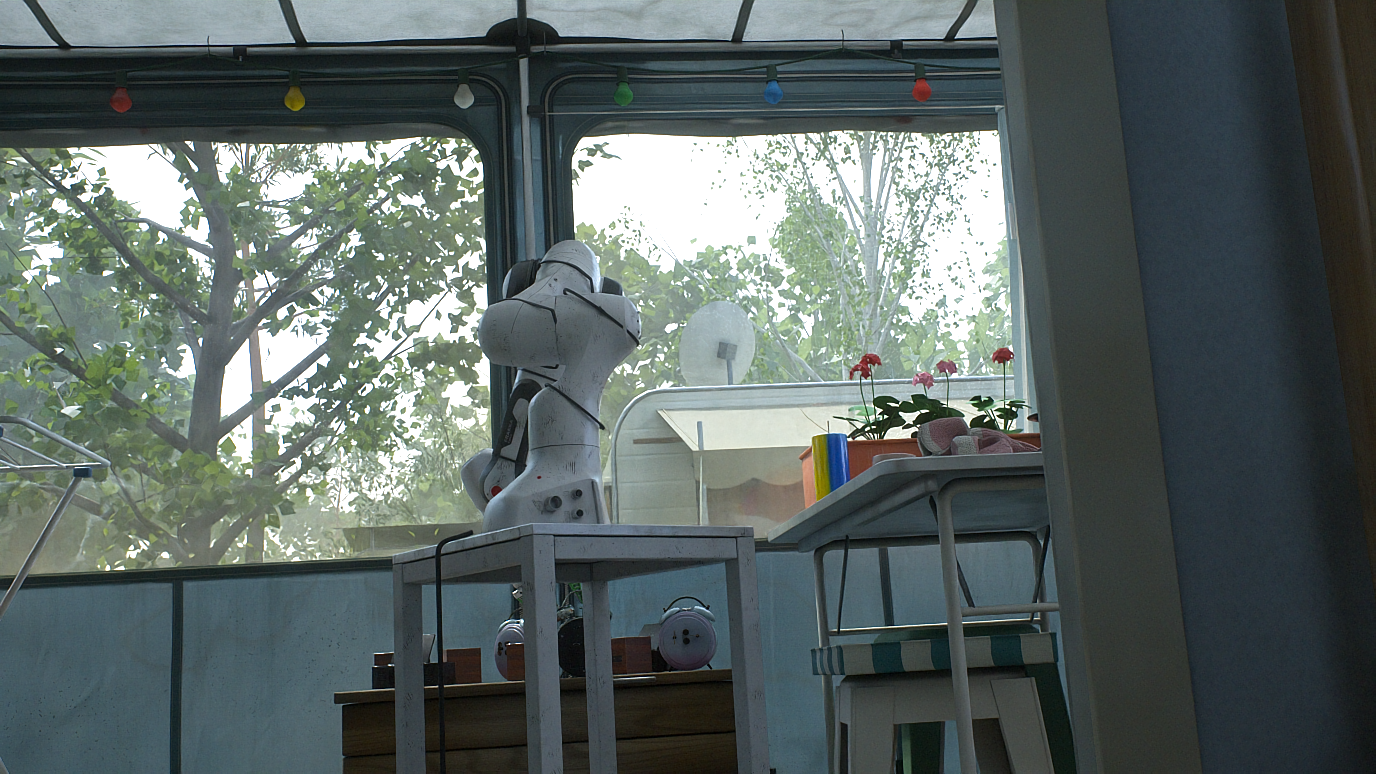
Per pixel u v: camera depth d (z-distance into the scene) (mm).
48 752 2920
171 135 3235
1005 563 3219
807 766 3077
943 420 2244
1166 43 639
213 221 14958
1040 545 3051
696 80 3367
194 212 17024
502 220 3243
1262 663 586
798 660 3121
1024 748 2090
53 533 33208
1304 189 632
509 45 3292
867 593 3174
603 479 9505
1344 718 585
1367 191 523
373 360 14163
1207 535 595
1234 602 590
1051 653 2113
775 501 8170
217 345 14891
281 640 3018
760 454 6438
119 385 11083
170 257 16769
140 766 2941
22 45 3186
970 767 1984
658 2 3164
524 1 3124
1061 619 624
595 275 2373
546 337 2184
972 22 3349
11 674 2947
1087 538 585
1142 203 622
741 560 2091
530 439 2180
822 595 2977
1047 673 2593
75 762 2925
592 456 2165
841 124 3413
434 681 2609
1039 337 638
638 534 1990
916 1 3214
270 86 3251
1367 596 597
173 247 16903
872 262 25674
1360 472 532
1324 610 594
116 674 2975
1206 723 579
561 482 2115
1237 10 646
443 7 3141
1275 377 612
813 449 2733
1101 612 579
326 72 3271
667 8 3198
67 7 3008
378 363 14169
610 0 3166
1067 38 630
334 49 3243
